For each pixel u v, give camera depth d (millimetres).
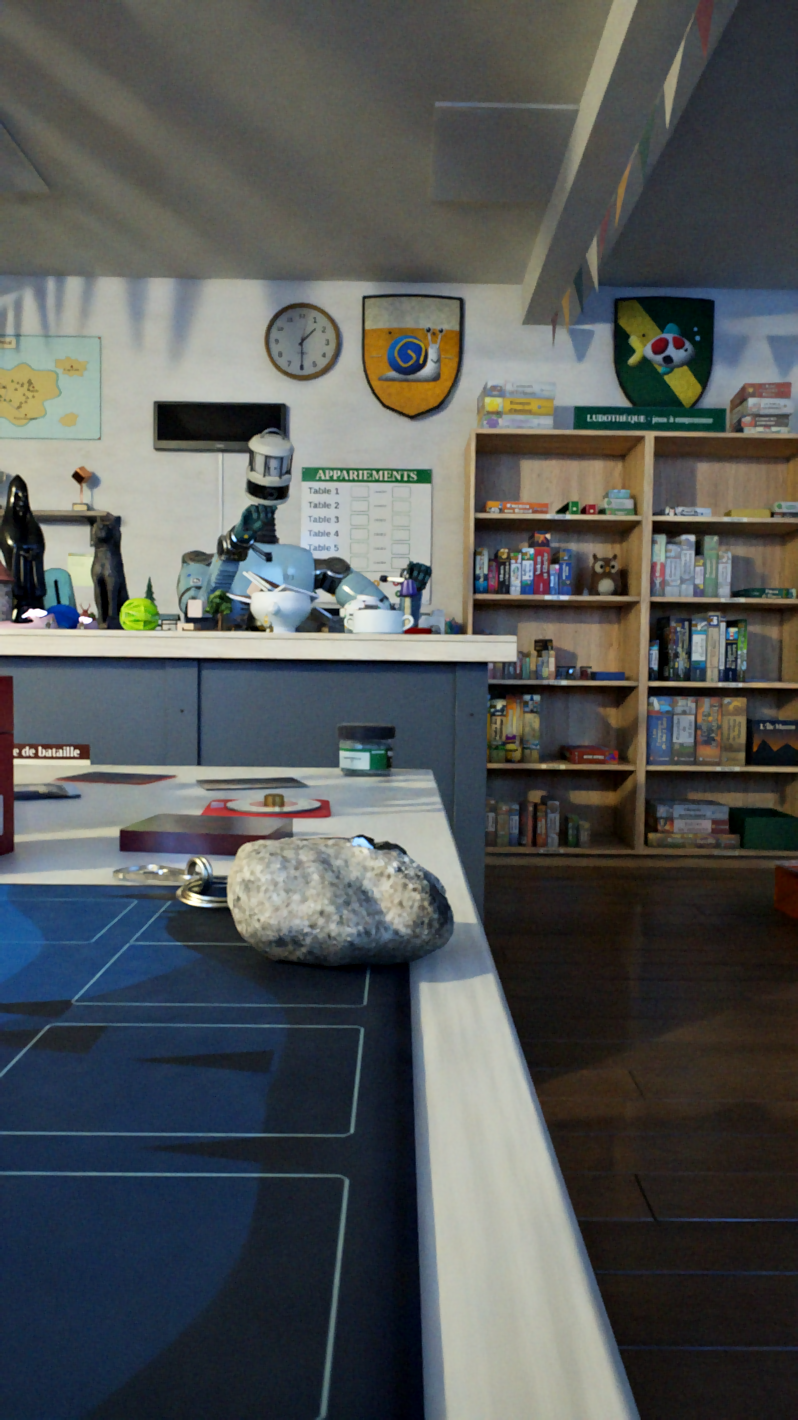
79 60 2777
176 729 1792
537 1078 1976
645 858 4116
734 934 3080
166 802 743
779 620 4417
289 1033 275
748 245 3922
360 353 4363
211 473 4382
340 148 3230
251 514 2332
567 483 4376
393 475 4377
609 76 2533
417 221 3751
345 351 4362
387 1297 160
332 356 4325
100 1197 189
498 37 2650
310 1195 191
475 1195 195
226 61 2772
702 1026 2278
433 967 343
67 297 4337
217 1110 227
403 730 1805
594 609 4405
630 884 3776
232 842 538
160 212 3706
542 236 3728
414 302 4297
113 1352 147
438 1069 256
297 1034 274
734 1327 1235
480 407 4217
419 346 4307
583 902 3475
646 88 2578
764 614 4415
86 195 3579
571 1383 144
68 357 4346
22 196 3593
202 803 740
